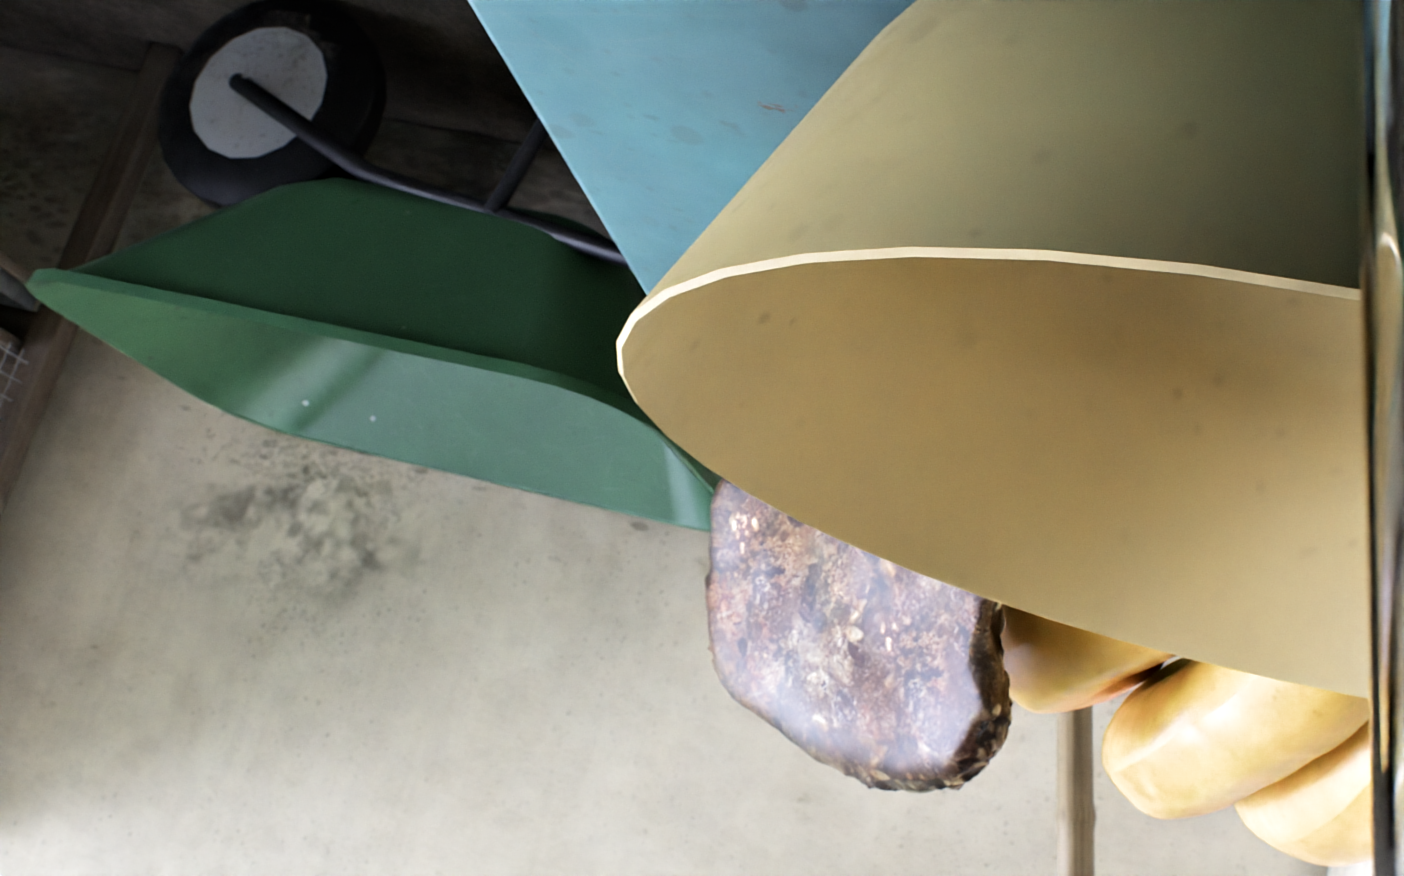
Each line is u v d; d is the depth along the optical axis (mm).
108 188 2663
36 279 2011
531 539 2479
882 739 416
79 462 2670
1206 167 169
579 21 305
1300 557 328
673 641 2389
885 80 212
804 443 312
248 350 2401
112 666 2548
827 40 284
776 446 309
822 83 300
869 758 421
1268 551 330
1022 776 2239
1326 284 156
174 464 2635
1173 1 189
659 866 2295
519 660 2425
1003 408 330
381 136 2748
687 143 342
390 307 1891
